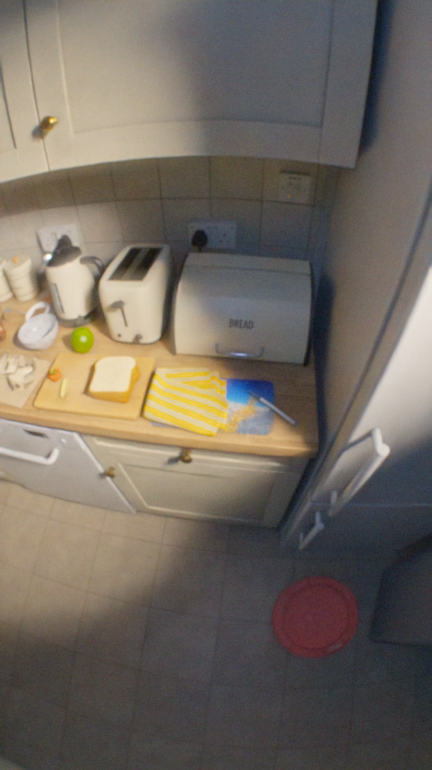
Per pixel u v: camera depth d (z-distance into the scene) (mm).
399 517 961
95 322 996
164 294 899
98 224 981
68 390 804
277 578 1331
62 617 1152
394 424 556
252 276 851
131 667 1046
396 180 390
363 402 533
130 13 307
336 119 447
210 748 819
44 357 901
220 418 758
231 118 474
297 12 303
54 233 971
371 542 1232
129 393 780
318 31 327
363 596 1259
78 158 530
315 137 480
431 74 231
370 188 510
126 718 884
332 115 442
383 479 736
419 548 1382
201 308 836
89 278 936
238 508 1200
